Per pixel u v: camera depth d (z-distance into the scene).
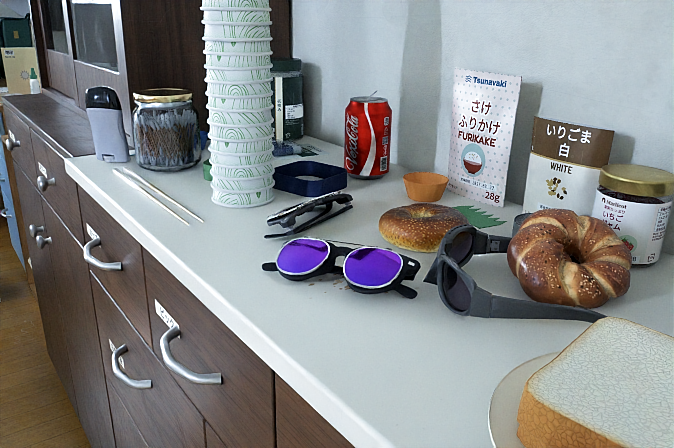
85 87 1.179
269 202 0.720
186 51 0.982
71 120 1.205
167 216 0.670
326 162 0.914
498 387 0.349
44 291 1.549
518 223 0.615
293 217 0.596
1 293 2.277
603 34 0.616
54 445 1.499
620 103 0.616
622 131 0.620
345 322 0.453
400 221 0.590
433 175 0.769
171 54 0.969
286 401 0.454
